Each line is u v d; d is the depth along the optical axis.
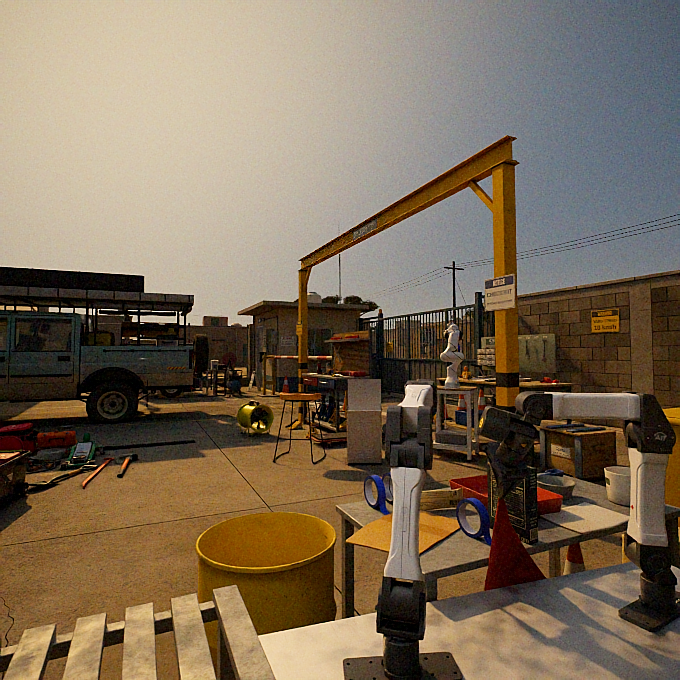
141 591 2.094
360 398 4.475
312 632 0.892
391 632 0.763
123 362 7.350
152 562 2.386
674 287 5.913
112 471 4.256
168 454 4.970
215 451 5.117
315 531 1.384
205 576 1.127
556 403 0.976
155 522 2.956
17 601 2.013
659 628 0.896
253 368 15.696
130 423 7.238
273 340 13.251
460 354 4.825
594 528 1.234
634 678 0.762
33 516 3.075
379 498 1.384
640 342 6.307
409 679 0.742
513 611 0.961
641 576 0.975
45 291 6.938
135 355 7.432
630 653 0.826
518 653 0.827
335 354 7.263
